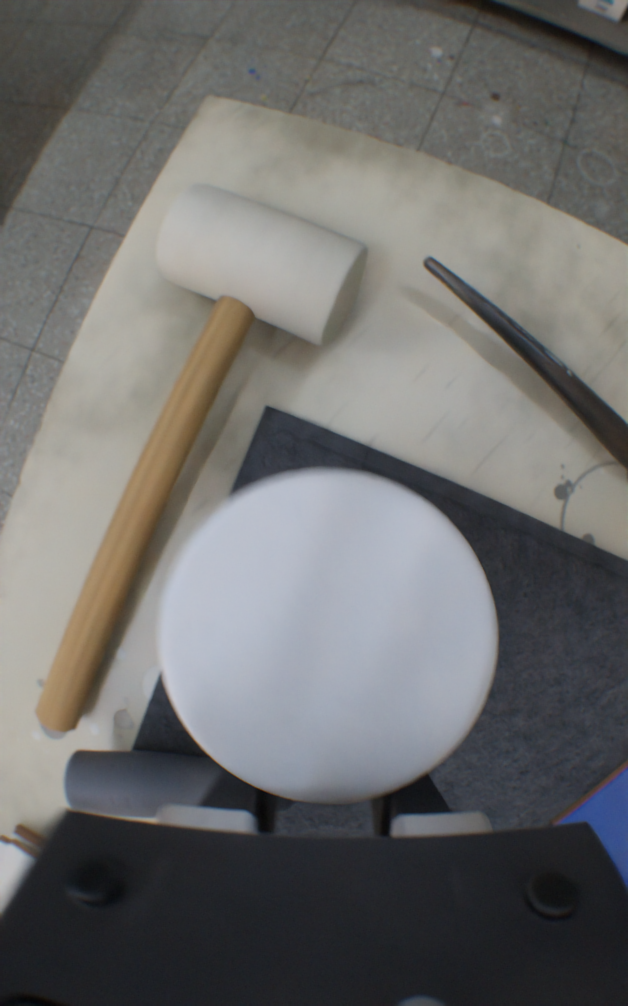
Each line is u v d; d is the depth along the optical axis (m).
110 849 0.052
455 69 1.015
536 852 0.051
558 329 0.267
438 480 0.266
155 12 1.074
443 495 0.265
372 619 0.082
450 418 0.271
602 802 0.248
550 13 0.860
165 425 0.246
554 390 0.250
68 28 1.093
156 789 0.231
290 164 0.279
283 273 0.222
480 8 1.010
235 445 0.278
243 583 0.084
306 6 1.043
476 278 0.270
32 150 1.088
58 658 0.257
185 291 0.282
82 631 0.252
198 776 0.239
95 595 0.251
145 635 0.281
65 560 0.285
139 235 0.285
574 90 0.992
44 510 0.286
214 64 1.057
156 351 0.282
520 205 0.269
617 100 0.983
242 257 0.224
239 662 0.084
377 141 0.275
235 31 1.055
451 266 0.271
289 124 0.279
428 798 0.082
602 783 0.253
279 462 0.272
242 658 0.084
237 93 1.051
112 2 1.085
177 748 0.274
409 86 1.022
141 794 0.229
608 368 0.264
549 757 0.259
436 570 0.082
